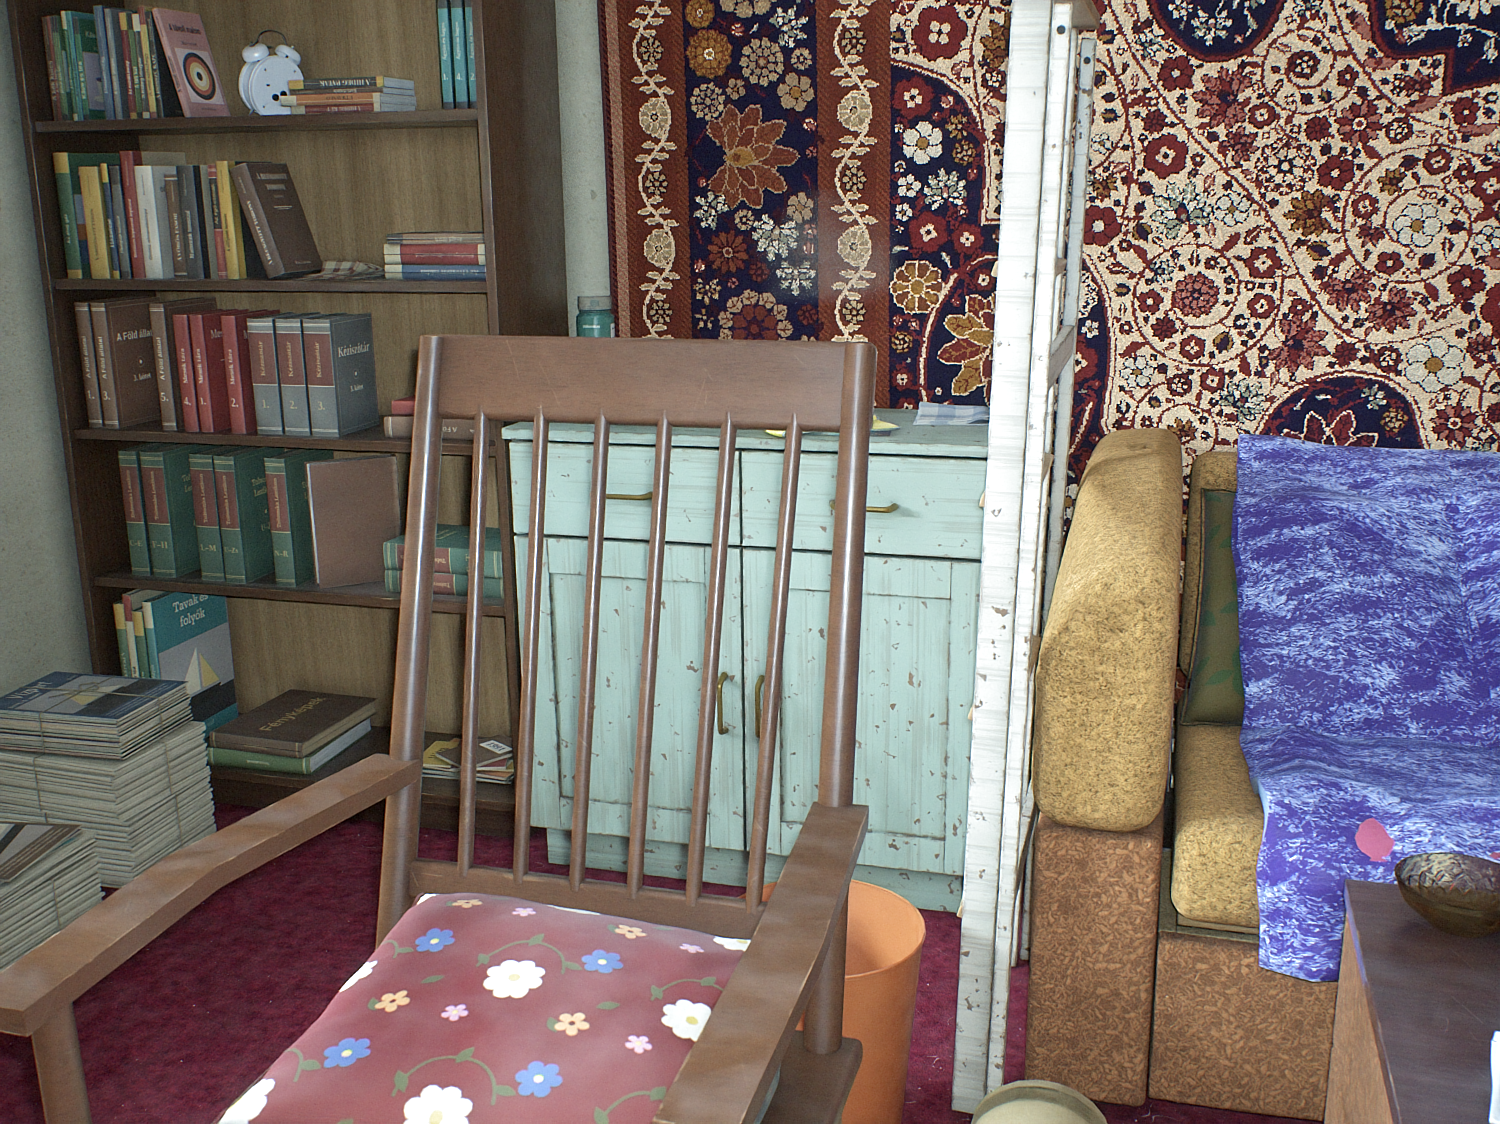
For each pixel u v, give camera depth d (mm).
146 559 2852
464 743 1467
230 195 2606
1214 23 2331
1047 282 1617
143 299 2832
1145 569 1774
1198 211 2401
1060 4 1544
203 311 2774
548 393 1448
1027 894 2276
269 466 2713
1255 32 2313
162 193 2675
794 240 2597
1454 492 2129
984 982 1874
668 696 2455
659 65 2598
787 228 2596
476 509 1467
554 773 2546
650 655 1415
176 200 2641
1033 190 1620
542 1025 1150
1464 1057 1213
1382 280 2354
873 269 2573
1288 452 2249
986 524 1727
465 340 1474
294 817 1317
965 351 2563
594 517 1432
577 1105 1070
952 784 2345
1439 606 2015
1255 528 2119
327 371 2635
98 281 2689
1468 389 2359
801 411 1378
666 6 2568
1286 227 2365
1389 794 1748
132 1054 2082
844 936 1362
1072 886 1831
